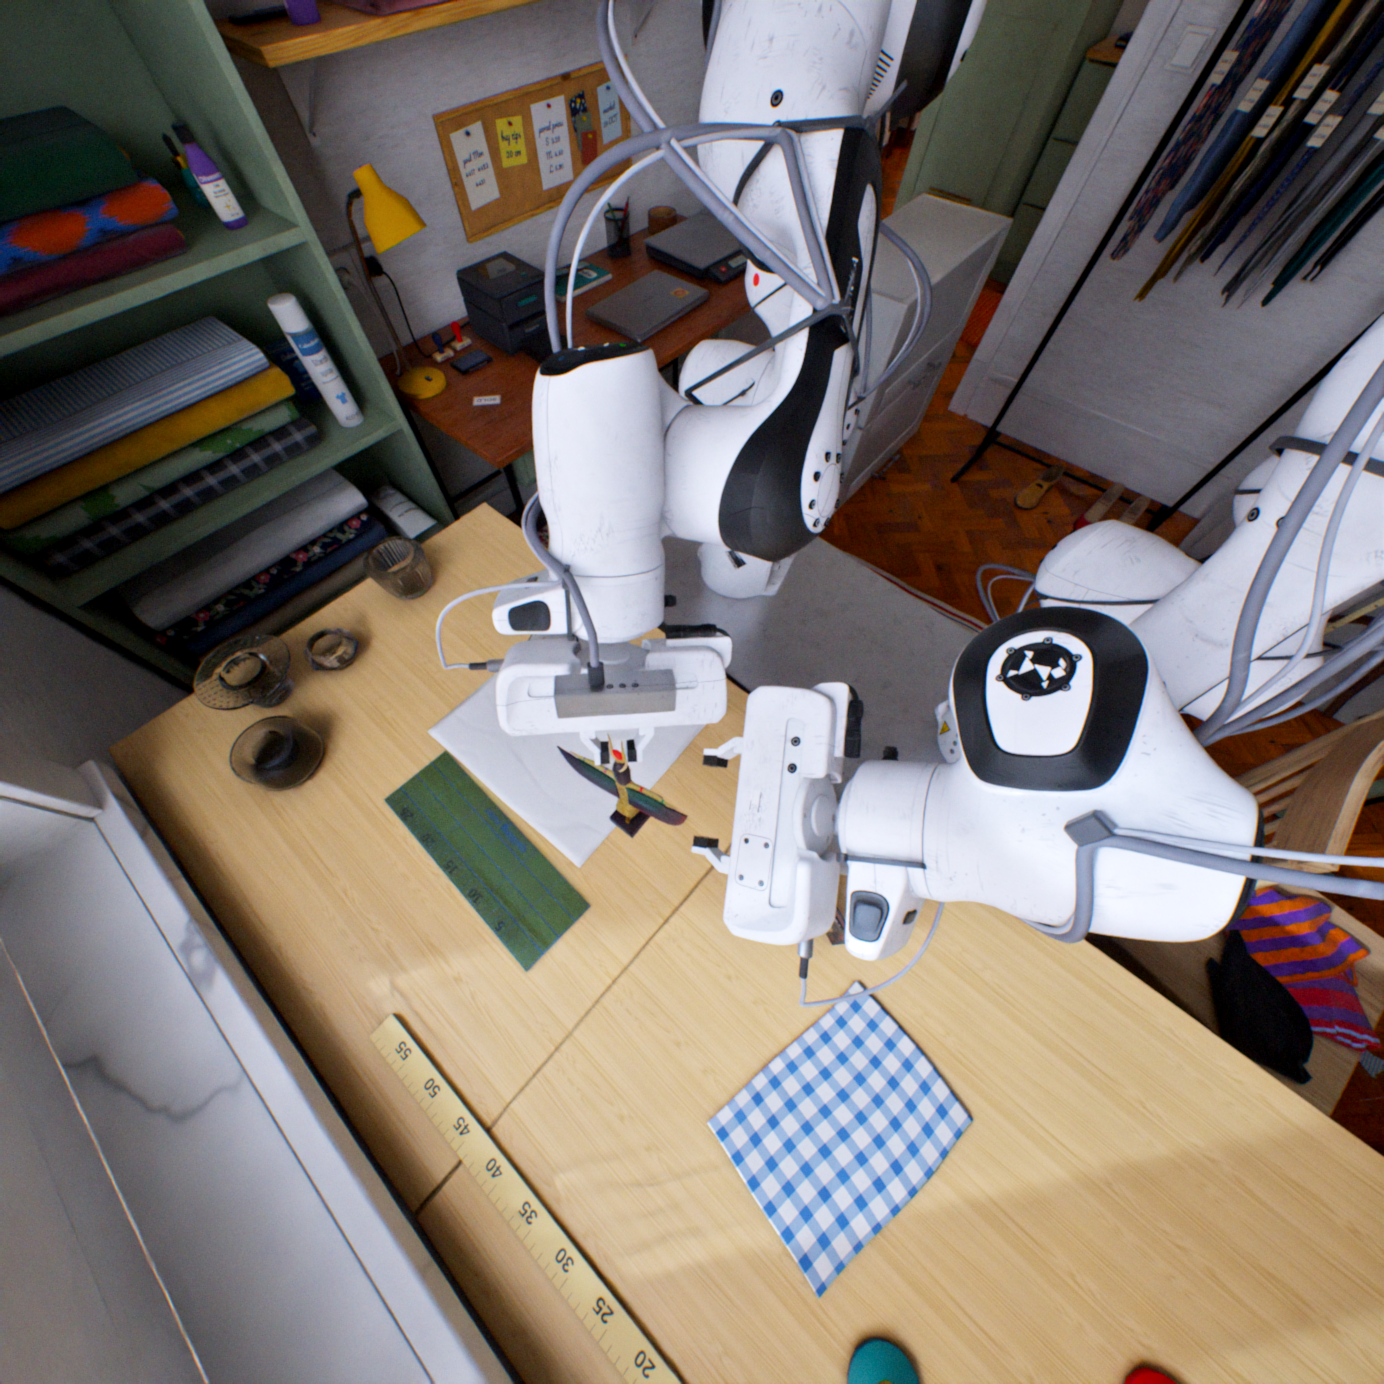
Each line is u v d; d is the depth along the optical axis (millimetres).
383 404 1191
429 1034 540
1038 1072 521
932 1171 483
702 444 335
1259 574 220
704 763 441
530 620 361
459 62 1172
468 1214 474
